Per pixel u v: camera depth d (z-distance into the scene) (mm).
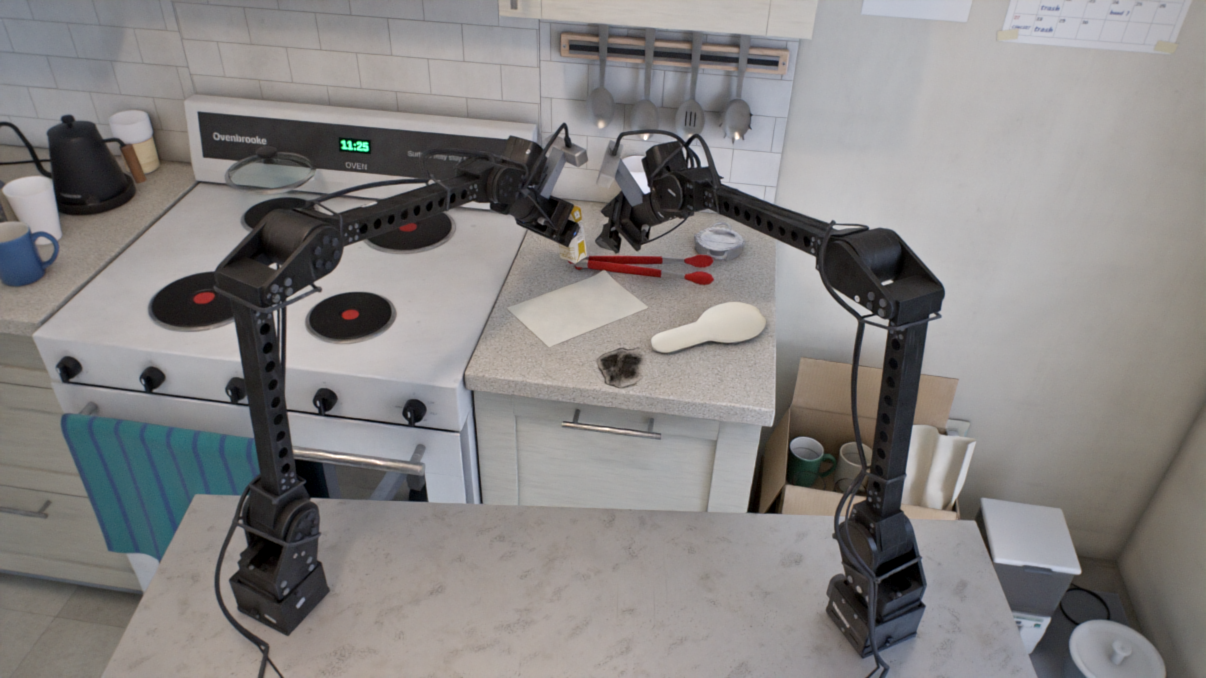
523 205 1500
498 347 1567
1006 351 2068
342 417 1587
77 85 2015
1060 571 1961
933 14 1661
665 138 1876
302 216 1102
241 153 1962
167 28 1900
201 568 1368
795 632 1305
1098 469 2229
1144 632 2215
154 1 1869
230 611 1309
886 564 1293
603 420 1572
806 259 2006
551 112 1881
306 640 1274
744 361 1553
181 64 1945
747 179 1903
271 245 1092
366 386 1522
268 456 1179
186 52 1926
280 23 1855
